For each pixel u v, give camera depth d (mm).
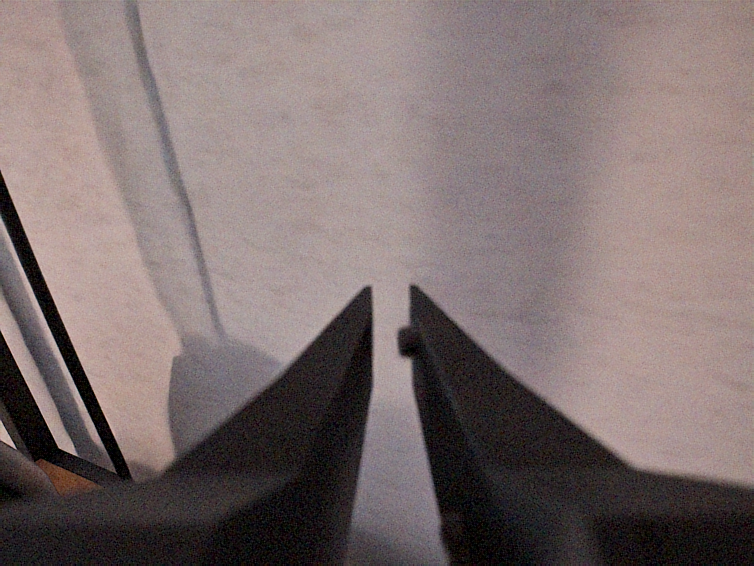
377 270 221
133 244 280
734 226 156
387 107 184
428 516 289
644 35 142
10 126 275
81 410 410
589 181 168
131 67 222
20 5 231
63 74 241
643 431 205
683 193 158
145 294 298
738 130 144
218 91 210
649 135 154
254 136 213
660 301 177
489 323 210
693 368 184
